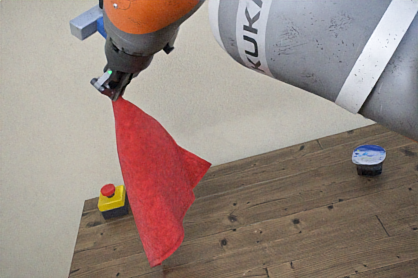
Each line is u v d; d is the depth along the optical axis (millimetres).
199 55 1174
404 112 384
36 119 1230
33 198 1374
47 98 1200
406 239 943
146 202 852
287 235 1032
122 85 731
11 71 1150
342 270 920
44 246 1485
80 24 652
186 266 1031
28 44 1116
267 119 1299
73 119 1241
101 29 674
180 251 1073
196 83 1216
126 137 821
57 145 1281
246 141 1333
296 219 1065
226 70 1204
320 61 385
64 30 1106
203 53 1172
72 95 1202
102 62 1159
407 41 383
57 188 1362
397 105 385
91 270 1095
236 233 1076
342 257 946
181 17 549
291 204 1110
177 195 935
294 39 381
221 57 1182
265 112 1285
